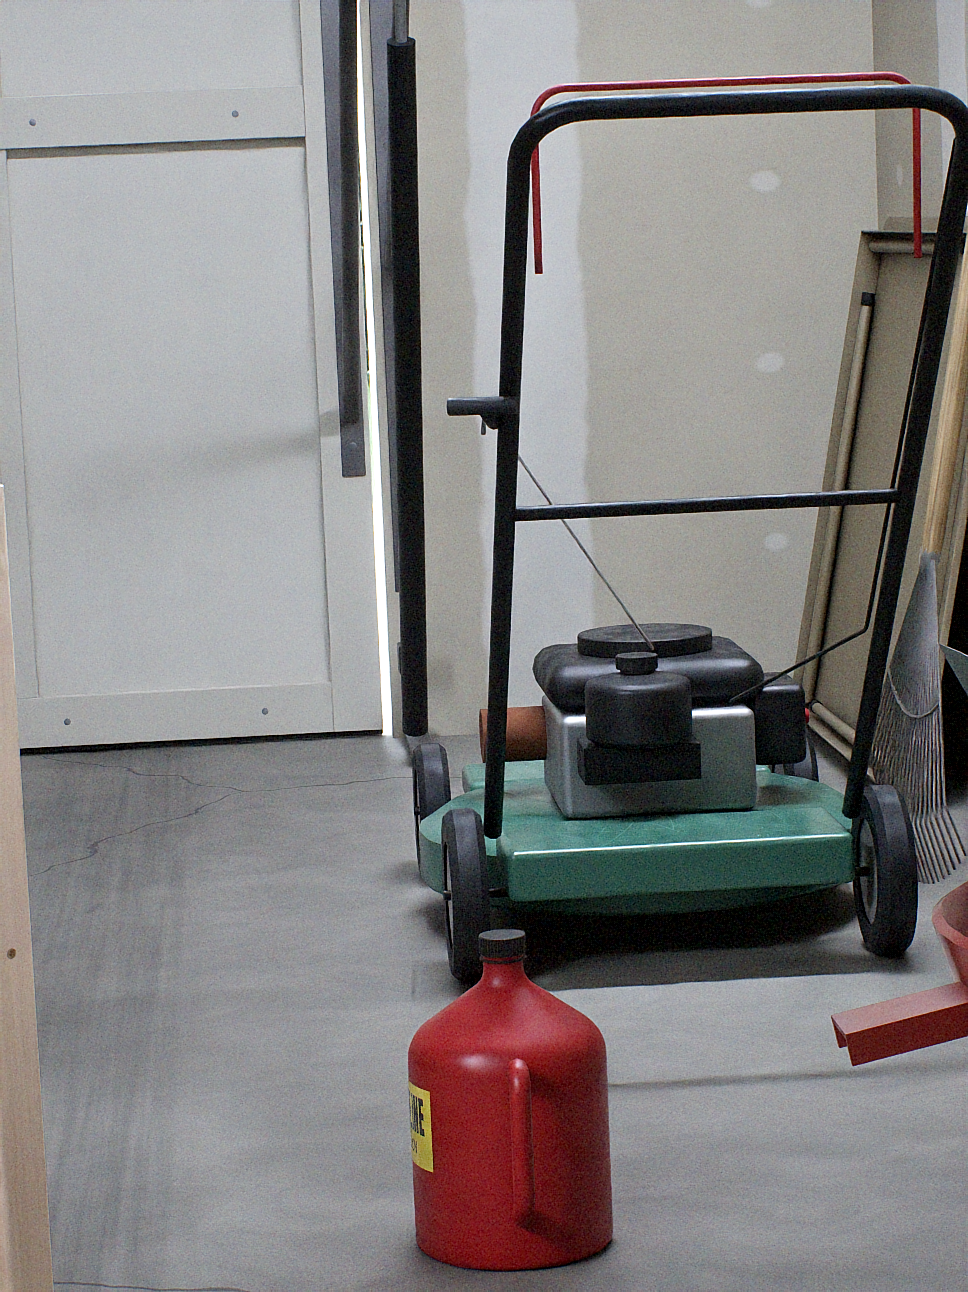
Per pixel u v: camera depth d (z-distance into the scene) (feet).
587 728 12.791
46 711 18.169
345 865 14.745
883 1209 9.387
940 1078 10.760
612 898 12.592
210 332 18.051
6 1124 7.937
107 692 18.256
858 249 17.698
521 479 18.168
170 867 14.865
